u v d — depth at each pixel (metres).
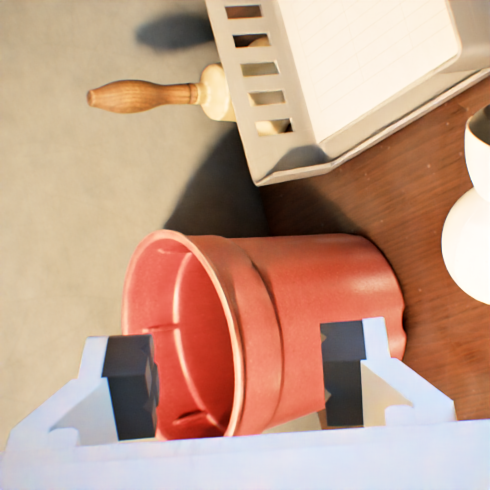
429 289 0.866
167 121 1.042
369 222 0.914
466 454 0.218
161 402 0.906
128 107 0.925
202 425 0.896
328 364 0.258
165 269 0.905
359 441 0.222
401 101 0.860
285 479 0.215
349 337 0.265
